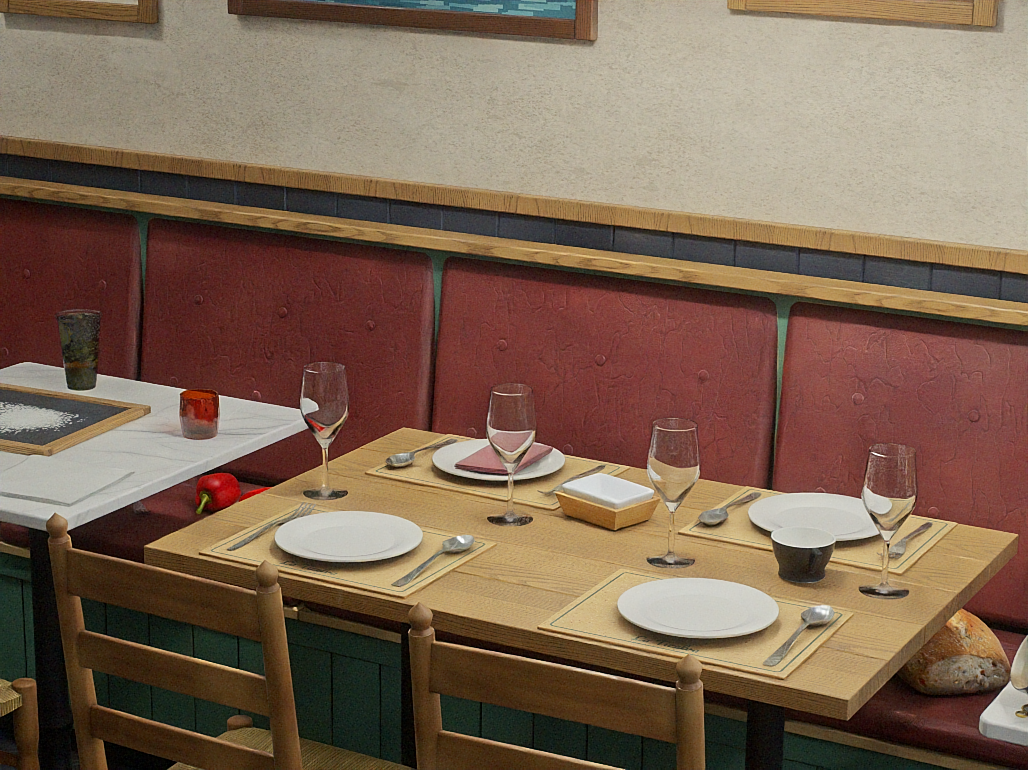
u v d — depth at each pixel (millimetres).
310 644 3806
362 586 2959
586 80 3864
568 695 2431
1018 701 2622
